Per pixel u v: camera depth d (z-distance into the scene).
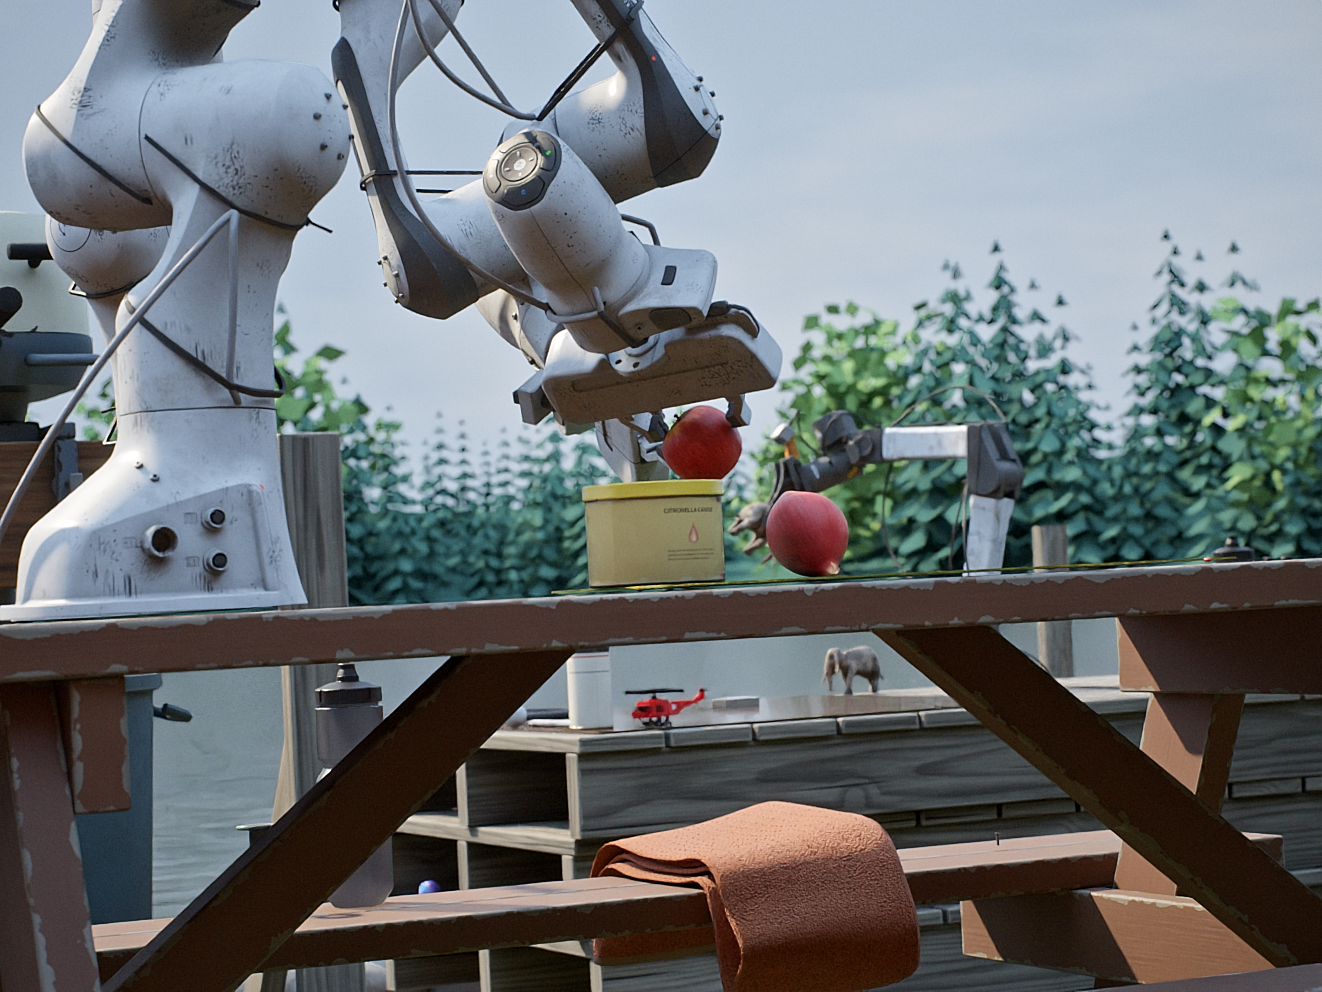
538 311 2.733
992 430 5.387
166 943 2.400
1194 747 3.168
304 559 4.164
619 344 2.469
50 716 2.067
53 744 2.058
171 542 2.129
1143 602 2.395
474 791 4.871
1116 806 2.776
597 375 2.527
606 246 2.415
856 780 4.681
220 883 2.437
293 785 4.148
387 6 2.706
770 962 3.058
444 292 2.691
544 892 3.198
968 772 4.767
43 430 4.093
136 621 2.056
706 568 2.403
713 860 3.112
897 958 3.109
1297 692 2.947
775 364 2.510
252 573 2.162
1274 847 3.428
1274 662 2.978
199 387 2.167
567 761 4.510
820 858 3.141
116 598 2.119
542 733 4.662
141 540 2.128
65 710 2.058
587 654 4.617
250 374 2.188
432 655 2.144
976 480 5.331
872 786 4.692
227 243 2.165
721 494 2.427
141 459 2.162
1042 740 2.747
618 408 2.571
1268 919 2.840
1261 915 2.837
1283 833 5.039
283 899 2.441
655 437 2.606
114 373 2.695
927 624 2.312
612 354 2.535
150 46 2.214
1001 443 5.377
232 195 2.155
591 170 2.452
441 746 2.504
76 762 2.044
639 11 2.443
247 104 2.145
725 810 4.581
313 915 3.083
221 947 2.418
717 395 2.534
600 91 2.457
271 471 2.200
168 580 2.136
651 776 4.531
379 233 2.720
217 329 2.172
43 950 1.991
